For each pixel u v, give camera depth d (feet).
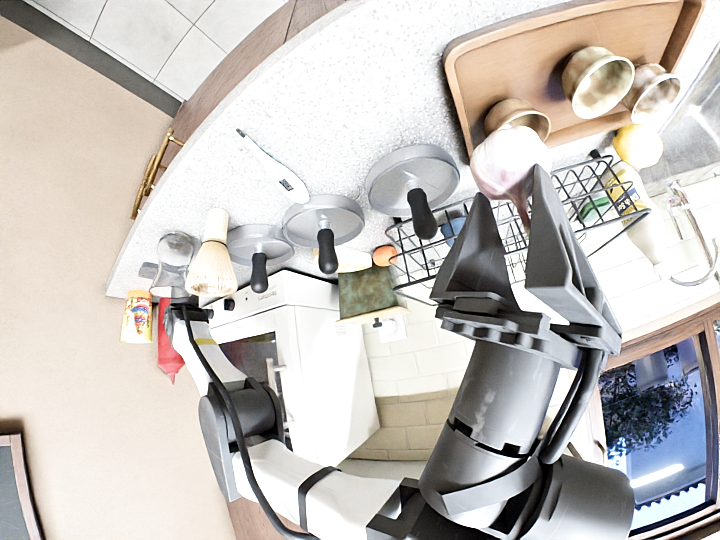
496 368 0.363
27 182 0.675
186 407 1.667
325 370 1.594
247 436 0.716
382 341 2.253
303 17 0.847
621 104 0.538
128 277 1.130
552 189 0.352
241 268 1.458
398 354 2.203
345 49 0.414
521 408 0.318
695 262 1.119
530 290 0.294
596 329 0.297
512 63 0.455
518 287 1.859
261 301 1.564
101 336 1.170
